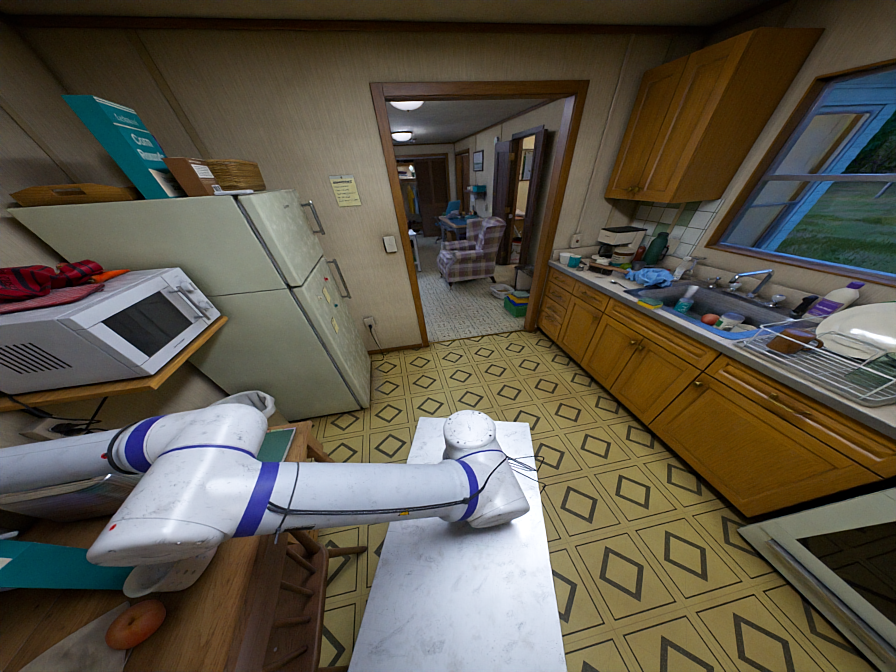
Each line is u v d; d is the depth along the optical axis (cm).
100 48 105.0
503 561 70.6
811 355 94.5
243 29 107.9
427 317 311.8
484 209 482.8
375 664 56.7
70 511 69.3
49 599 60.3
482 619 61.6
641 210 194.1
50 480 43.8
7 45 94.8
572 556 114.2
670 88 130.5
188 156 131.8
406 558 72.2
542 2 106.5
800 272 124.9
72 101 69.8
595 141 161.6
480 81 132.1
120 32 103.3
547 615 61.6
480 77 131.8
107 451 43.7
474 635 59.6
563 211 189.0
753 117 121.3
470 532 76.6
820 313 114.1
